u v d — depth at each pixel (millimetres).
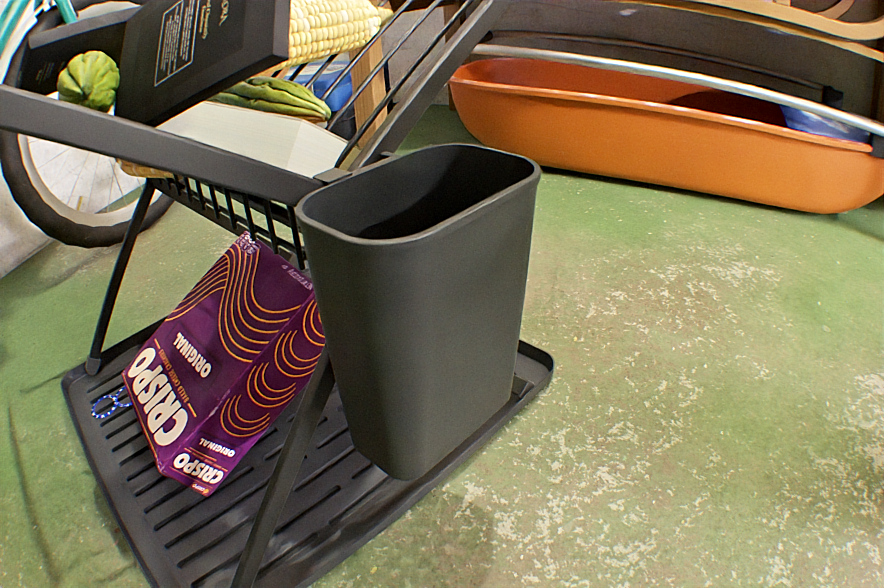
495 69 1220
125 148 161
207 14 190
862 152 663
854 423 388
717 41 1082
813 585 259
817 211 770
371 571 348
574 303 629
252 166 206
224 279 467
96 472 403
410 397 232
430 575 344
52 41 196
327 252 202
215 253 805
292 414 491
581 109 870
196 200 578
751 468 382
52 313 680
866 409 399
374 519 384
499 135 990
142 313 668
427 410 245
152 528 365
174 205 1010
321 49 309
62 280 773
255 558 298
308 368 428
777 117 1004
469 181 280
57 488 394
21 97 122
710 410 453
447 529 380
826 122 711
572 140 912
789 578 274
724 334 548
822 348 497
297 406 501
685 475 393
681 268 678
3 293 751
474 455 445
